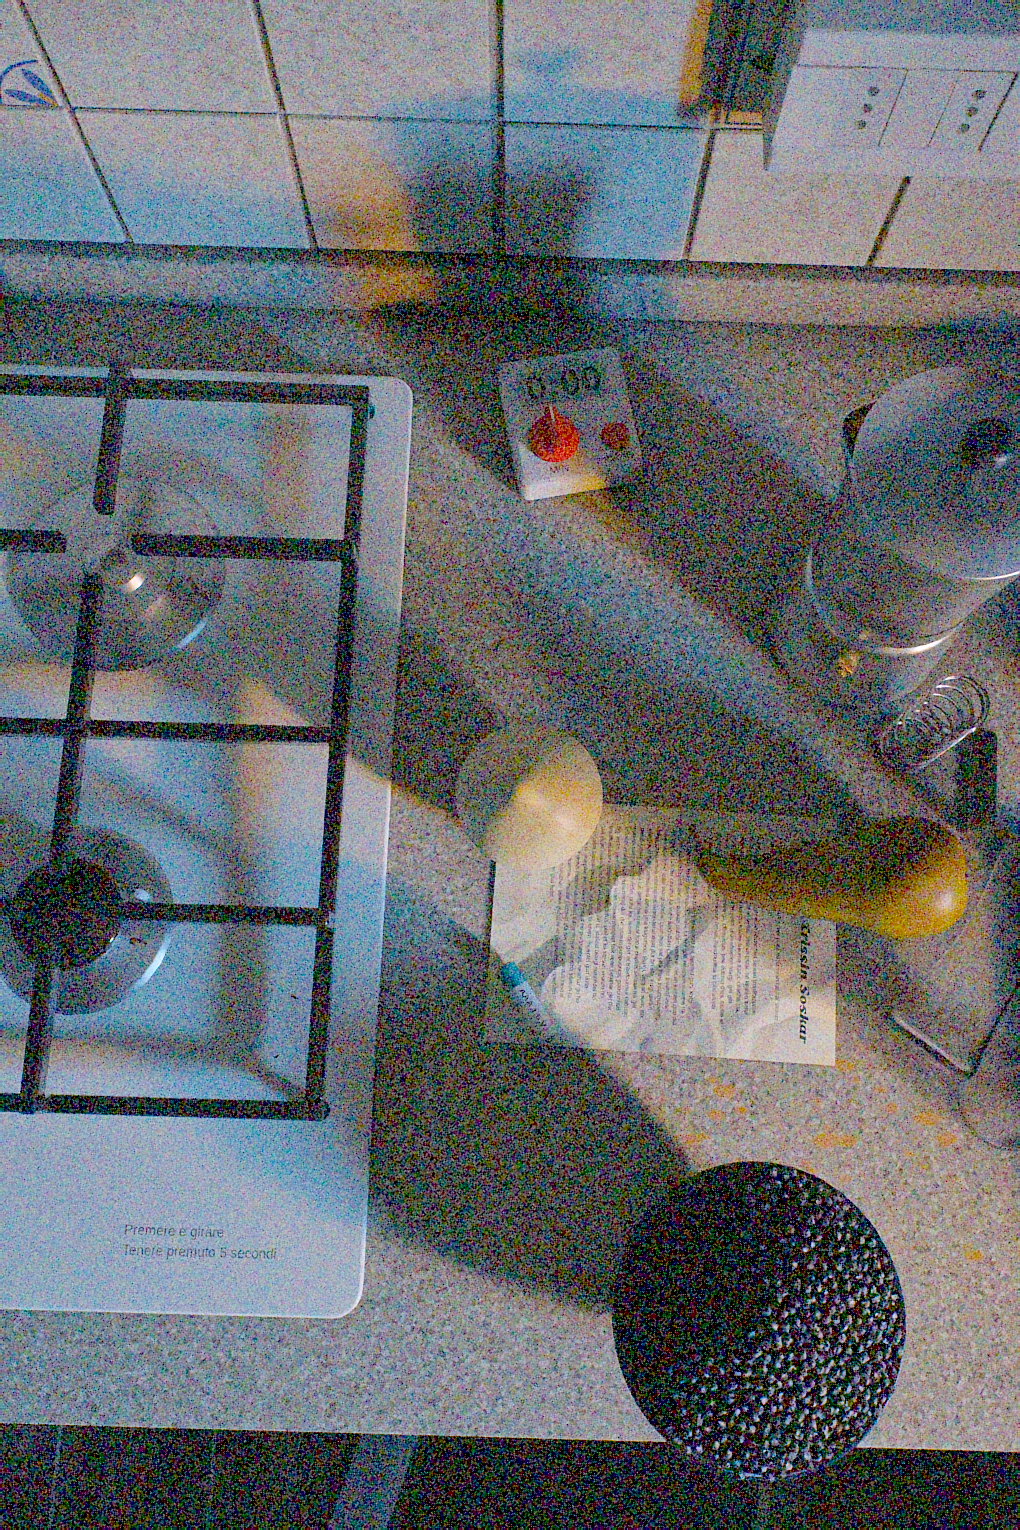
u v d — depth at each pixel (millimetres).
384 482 700
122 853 644
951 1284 605
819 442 714
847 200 639
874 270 696
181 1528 1376
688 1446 531
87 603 634
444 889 649
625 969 639
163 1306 594
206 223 671
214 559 684
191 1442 1397
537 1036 621
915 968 642
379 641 677
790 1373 521
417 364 724
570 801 601
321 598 682
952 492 503
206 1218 604
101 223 673
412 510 701
